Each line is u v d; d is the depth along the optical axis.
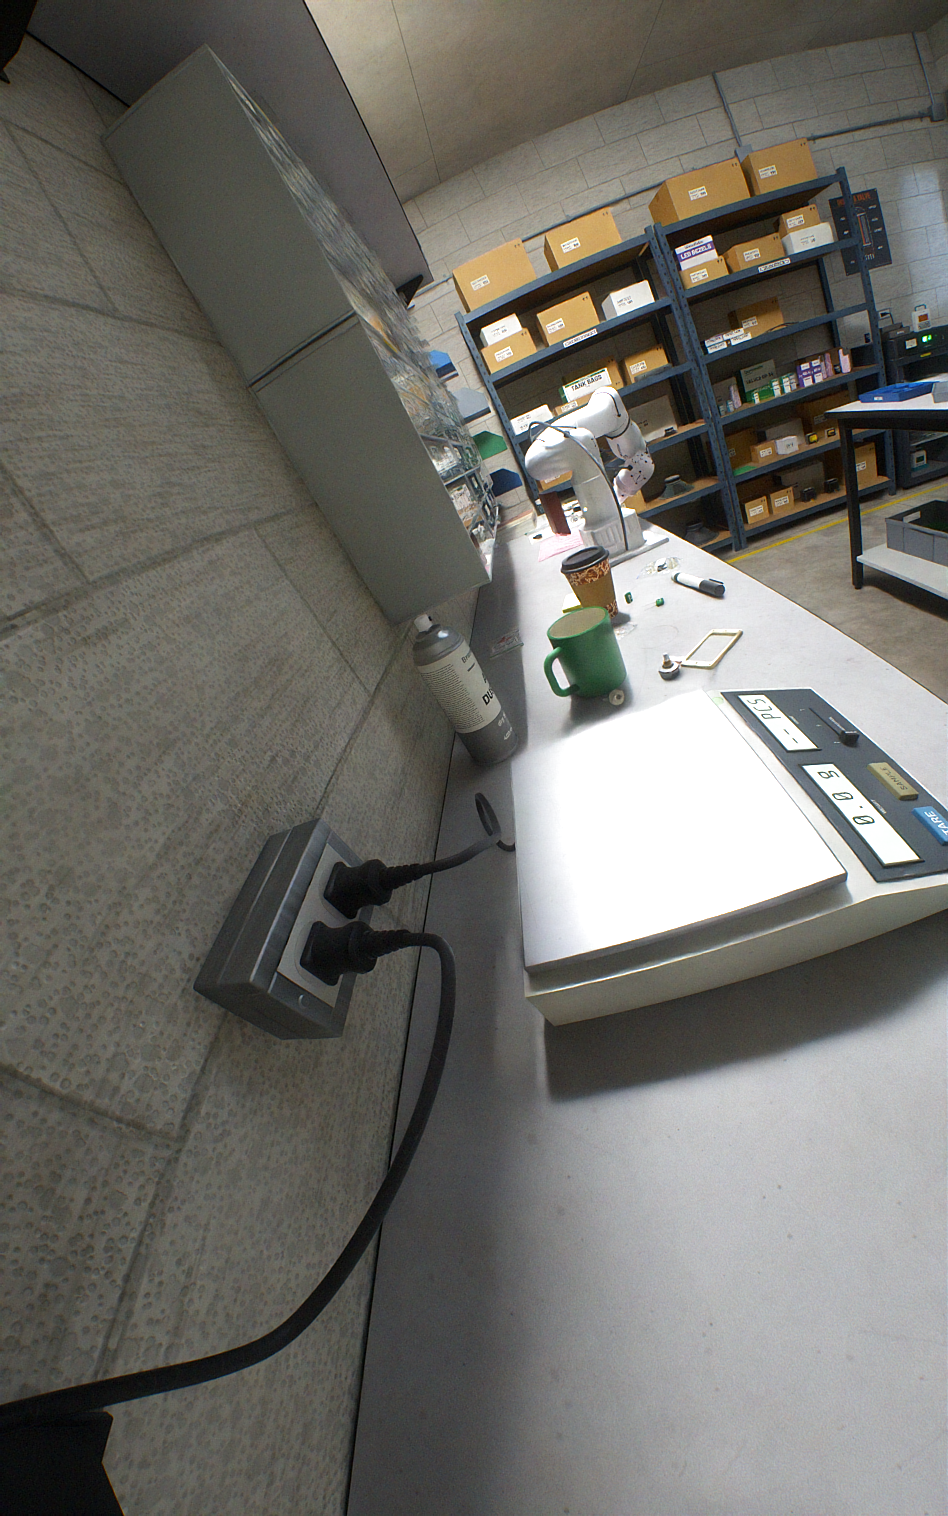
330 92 0.417
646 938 0.230
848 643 0.436
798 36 1.174
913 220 1.779
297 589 0.408
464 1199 0.216
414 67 1.079
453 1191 0.222
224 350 0.400
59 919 0.151
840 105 1.453
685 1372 0.119
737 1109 0.200
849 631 1.725
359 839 0.371
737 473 2.601
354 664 0.466
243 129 0.269
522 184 1.954
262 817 0.280
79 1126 0.124
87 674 0.196
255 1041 0.212
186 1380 0.068
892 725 0.335
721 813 0.268
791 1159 0.171
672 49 1.250
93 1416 0.067
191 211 0.311
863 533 2.304
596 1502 0.087
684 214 1.768
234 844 0.252
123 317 0.267
